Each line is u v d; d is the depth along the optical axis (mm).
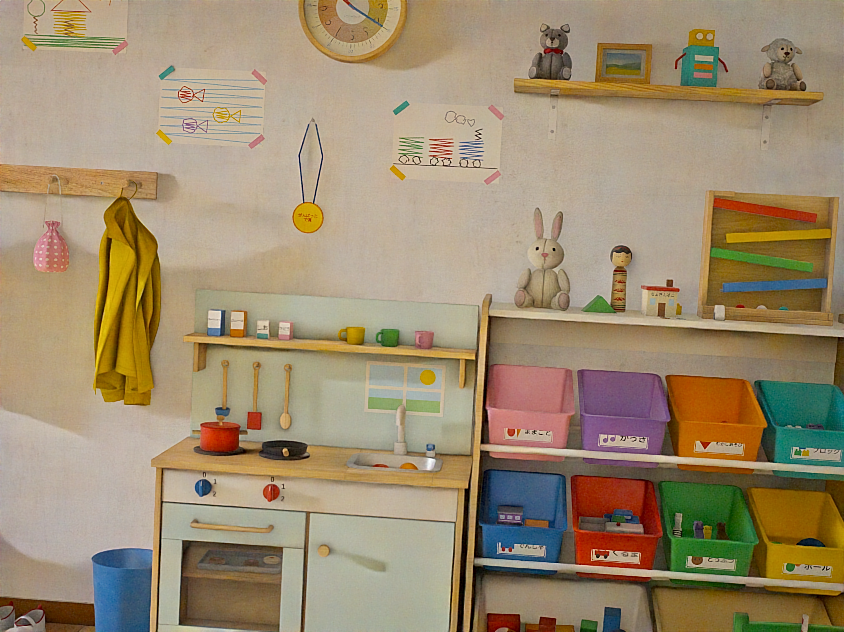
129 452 3403
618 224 3264
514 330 3274
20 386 3413
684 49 3154
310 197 3319
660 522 2999
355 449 3310
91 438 3408
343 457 3191
